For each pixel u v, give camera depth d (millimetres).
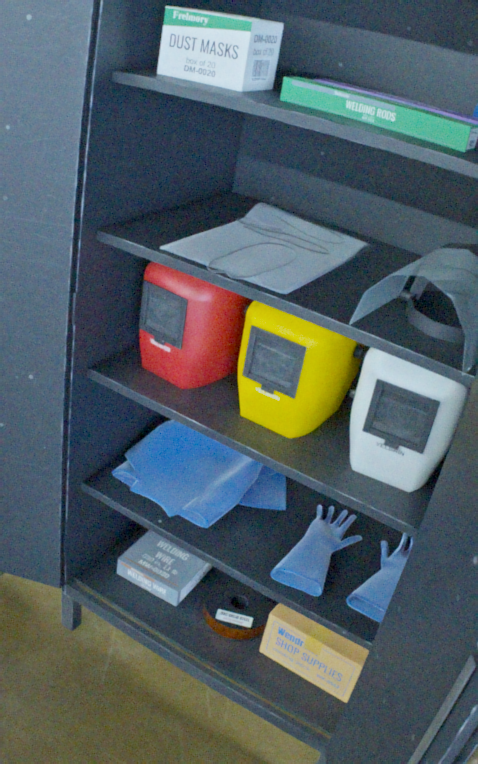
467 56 1538
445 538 1174
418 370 1403
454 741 965
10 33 1330
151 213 1732
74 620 2136
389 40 1619
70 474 1875
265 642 1931
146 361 1776
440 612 1130
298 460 1559
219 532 1844
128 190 1622
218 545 1802
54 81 1364
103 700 1954
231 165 1950
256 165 1935
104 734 1857
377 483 1527
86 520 2033
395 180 1745
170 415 1662
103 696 1966
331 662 1816
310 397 1560
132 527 2293
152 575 2067
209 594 2046
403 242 1793
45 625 2152
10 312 1632
